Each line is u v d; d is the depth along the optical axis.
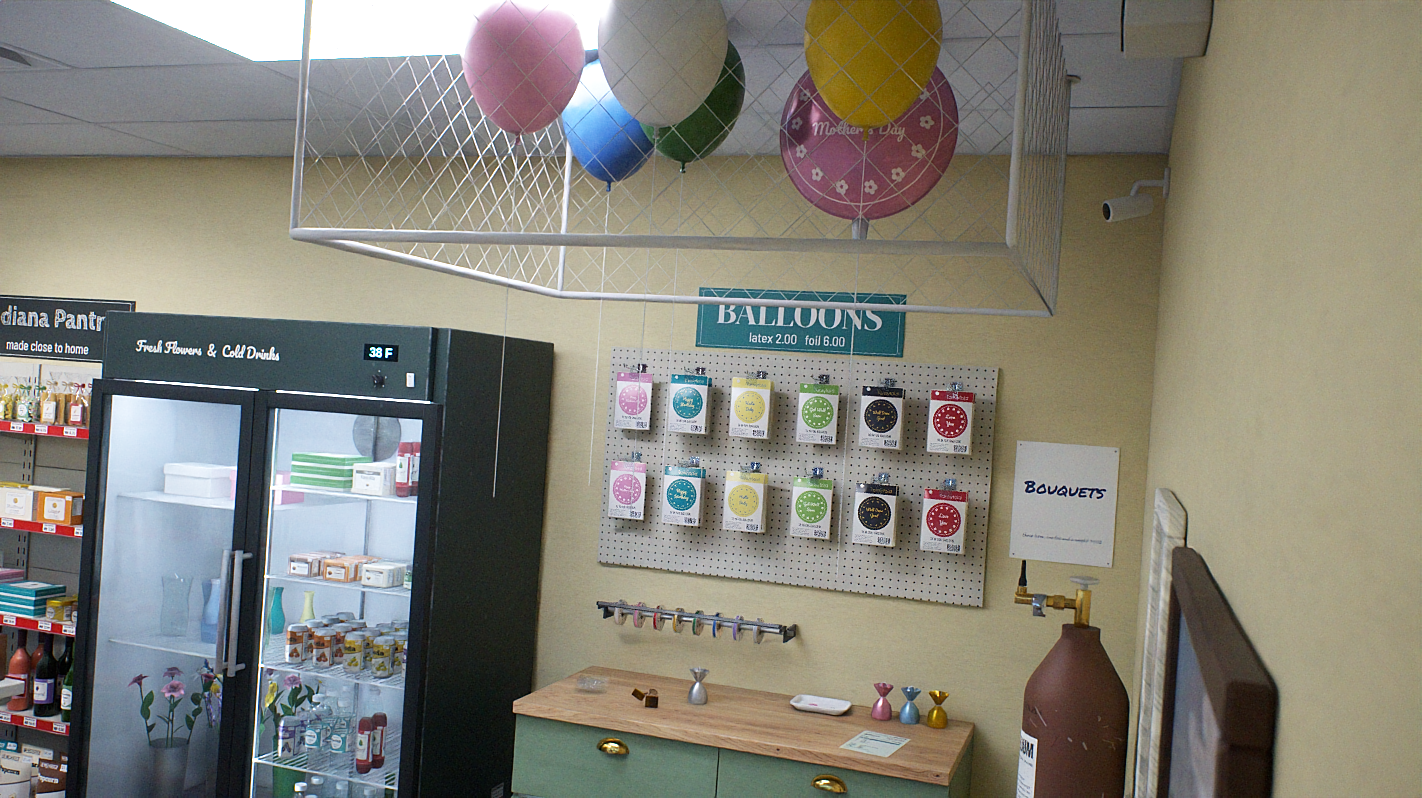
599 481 4.108
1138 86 2.858
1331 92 0.488
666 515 3.889
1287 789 0.479
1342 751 0.375
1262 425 0.652
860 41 2.055
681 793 3.415
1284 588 0.526
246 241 4.612
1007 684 3.651
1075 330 3.607
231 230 4.637
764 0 2.423
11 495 4.465
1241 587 0.703
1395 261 0.346
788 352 3.898
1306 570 0.469
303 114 2.204
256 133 4.160
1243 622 0.680
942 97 2.536
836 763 3.248
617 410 4.001
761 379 3.793
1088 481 3.582
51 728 4.355
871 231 3.816
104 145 4.604
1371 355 0.371
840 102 2.128
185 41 3.027
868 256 3.818
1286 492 0.540
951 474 3.699
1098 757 2.586
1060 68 2.535
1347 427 0.403
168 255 4.734
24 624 4.407
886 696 3.771
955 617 3.706
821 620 3.844
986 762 3.667
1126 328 3.560
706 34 2.180
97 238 4.854
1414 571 0.300
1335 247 0.452
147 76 3.430
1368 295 0.383
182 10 2.758
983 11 2.401
